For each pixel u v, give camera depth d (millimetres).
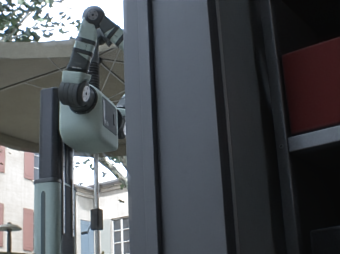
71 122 2404
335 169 1314
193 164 1087
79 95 2297
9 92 5061
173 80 1159
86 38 2322
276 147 1190
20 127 5492
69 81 2311
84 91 2319
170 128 1135
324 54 1188
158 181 1121
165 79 1170
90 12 2318
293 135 1189
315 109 1172
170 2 1212
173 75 1162
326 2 1355
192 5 1178
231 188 1071
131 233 1126
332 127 1135
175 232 1073
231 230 1034
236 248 1036
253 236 1096
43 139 2469
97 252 4493
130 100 1207
